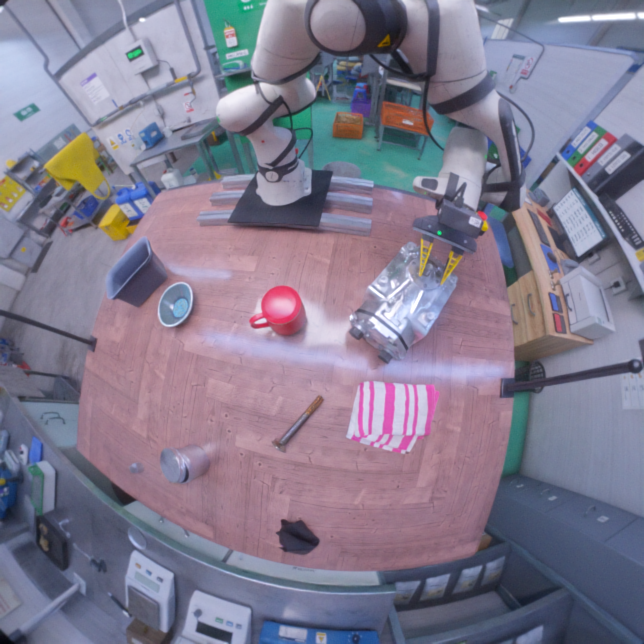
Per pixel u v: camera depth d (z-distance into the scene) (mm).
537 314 848
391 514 390
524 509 583
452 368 515
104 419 425
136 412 451
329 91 3421
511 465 1107
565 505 430
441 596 398
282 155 460
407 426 444
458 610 330
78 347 1357
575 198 681
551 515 416
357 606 257
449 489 405
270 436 461
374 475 431
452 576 459
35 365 1203
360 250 619
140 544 279
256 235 637
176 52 465
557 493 559
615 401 462
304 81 262
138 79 536
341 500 409
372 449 454
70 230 2008
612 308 566
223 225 652
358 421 443
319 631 203
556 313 745
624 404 402
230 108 271
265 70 194
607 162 356
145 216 705
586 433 596
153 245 641
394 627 221
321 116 2659
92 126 679
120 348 512
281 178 531
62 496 268
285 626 208
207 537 337
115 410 442
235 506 389
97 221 2033
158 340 526
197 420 463
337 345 533
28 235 1650
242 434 459
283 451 421
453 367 515
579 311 658
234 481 415
